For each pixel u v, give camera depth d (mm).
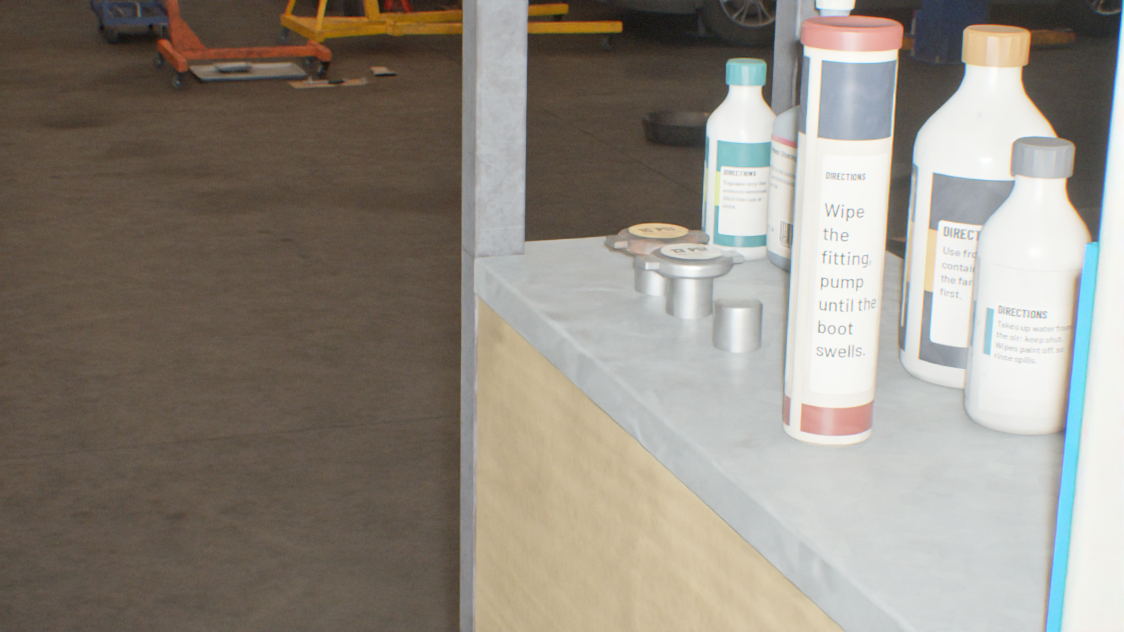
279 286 6710
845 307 1046
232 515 4710
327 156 8849
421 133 9423
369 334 6184
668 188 8348
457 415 5455
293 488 4890
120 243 7238
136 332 6152
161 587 4301
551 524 1335
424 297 6613
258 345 6046
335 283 6762
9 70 10960
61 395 5546
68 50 11710
